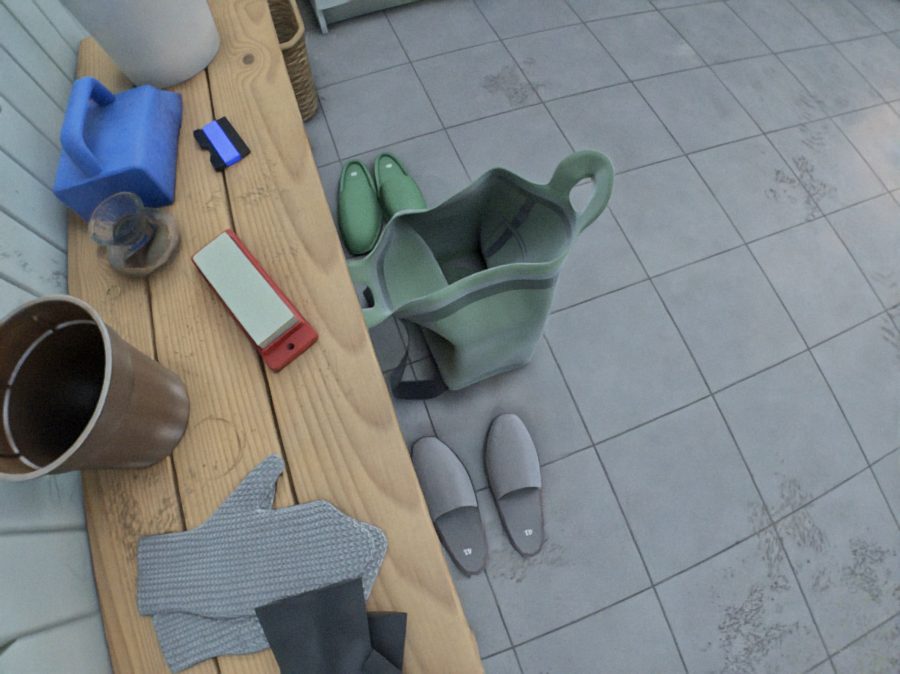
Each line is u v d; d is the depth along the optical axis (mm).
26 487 378
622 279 996
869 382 892
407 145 1142
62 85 633
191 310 511
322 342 492
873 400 878
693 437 874
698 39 1267
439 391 910
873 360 908
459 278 1007
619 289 989
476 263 1021
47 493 402
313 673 350
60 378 413
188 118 616
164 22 547
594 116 1159
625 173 1093
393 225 715
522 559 814
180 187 573
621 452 872
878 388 886
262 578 398
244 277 482
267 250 534
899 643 713
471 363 754
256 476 434
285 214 550
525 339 745
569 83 1203
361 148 1145
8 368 359
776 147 1116
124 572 416
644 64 1227
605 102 1176
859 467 833
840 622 736
